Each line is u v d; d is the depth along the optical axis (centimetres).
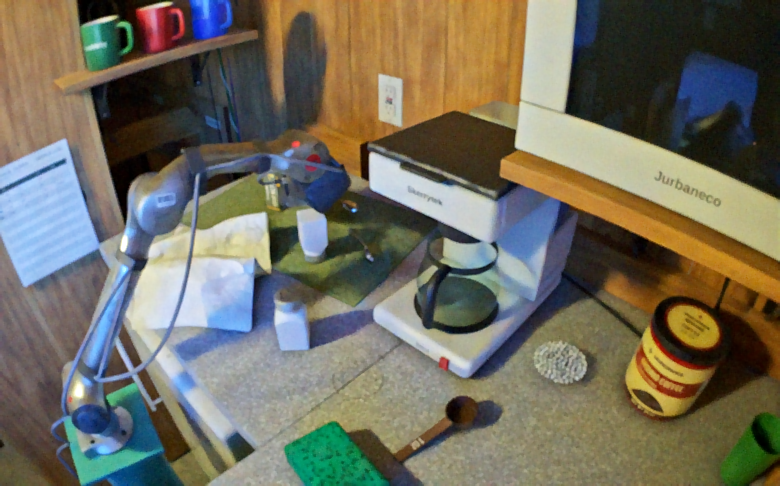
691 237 33.5
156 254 86.9
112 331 57.4
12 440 91.4
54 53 73.1
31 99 73.2
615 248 78.6
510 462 55.3
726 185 29.8
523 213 55.9
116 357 112.8
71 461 109.2
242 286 76.0
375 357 71.1
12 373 88.2
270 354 71.2
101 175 92.9
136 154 153.8
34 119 75.5
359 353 71.7
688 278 71.0
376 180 61.0
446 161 54.4
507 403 63.3
